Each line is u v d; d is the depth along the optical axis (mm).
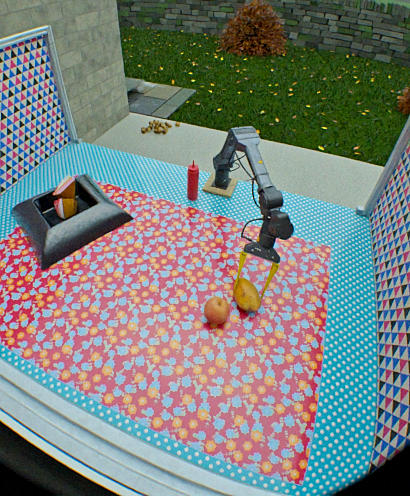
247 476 571
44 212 1202
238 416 674
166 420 665
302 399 701
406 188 909
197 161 2790
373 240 1095
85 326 846
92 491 329
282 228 792
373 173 2699
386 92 4913
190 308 901
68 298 915
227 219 1204
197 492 146
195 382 737
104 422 171
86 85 2703
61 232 1037
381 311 848
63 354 779
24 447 370
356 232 1158
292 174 2654
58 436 162
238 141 945
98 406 683
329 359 780
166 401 699
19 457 286
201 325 860
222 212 1237
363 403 684
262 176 883
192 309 899
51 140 1508
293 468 579
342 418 660
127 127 3297
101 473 148
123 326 852
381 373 717
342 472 558
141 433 641
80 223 1076
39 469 288
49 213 1199
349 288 959
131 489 142
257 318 879
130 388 720
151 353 793
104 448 164
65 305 896
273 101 4324
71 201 1168
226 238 1124
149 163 1510
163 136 3151
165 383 733
